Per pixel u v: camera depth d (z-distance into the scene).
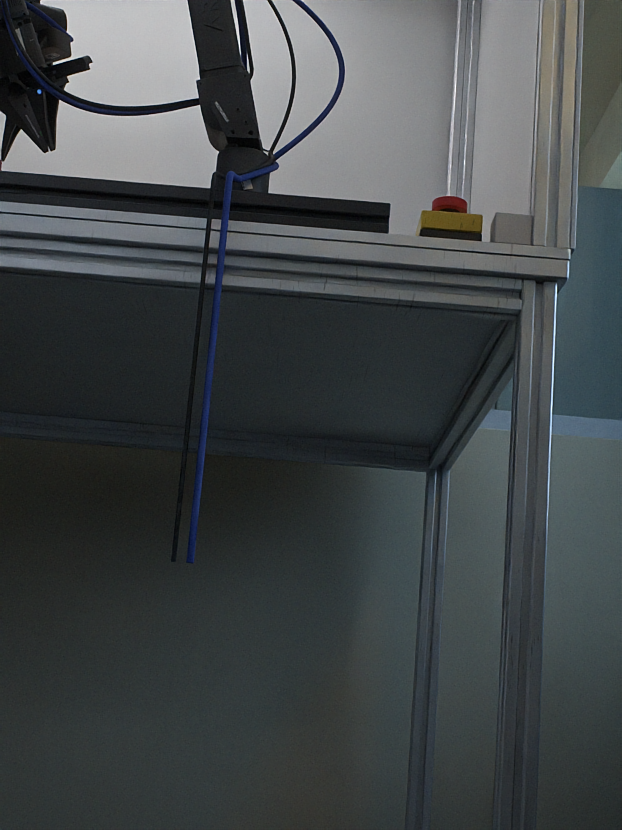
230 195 1.384
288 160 2.430
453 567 2.355
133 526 2.357
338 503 2.377
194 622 2.320
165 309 1.621
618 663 2.324
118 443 2.260
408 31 2.496
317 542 2.359
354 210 1.426
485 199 2.163
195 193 1.428
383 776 2.268
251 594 2.334
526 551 1.349
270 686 2.298
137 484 2.374
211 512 2.366
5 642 2.303
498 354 1.564
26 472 2.374
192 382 1.336
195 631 2.317
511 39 2.010
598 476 2.402
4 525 2.351
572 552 2.368
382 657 2.315
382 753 2.277
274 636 2.318
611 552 2.370
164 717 2.281
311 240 1.405
